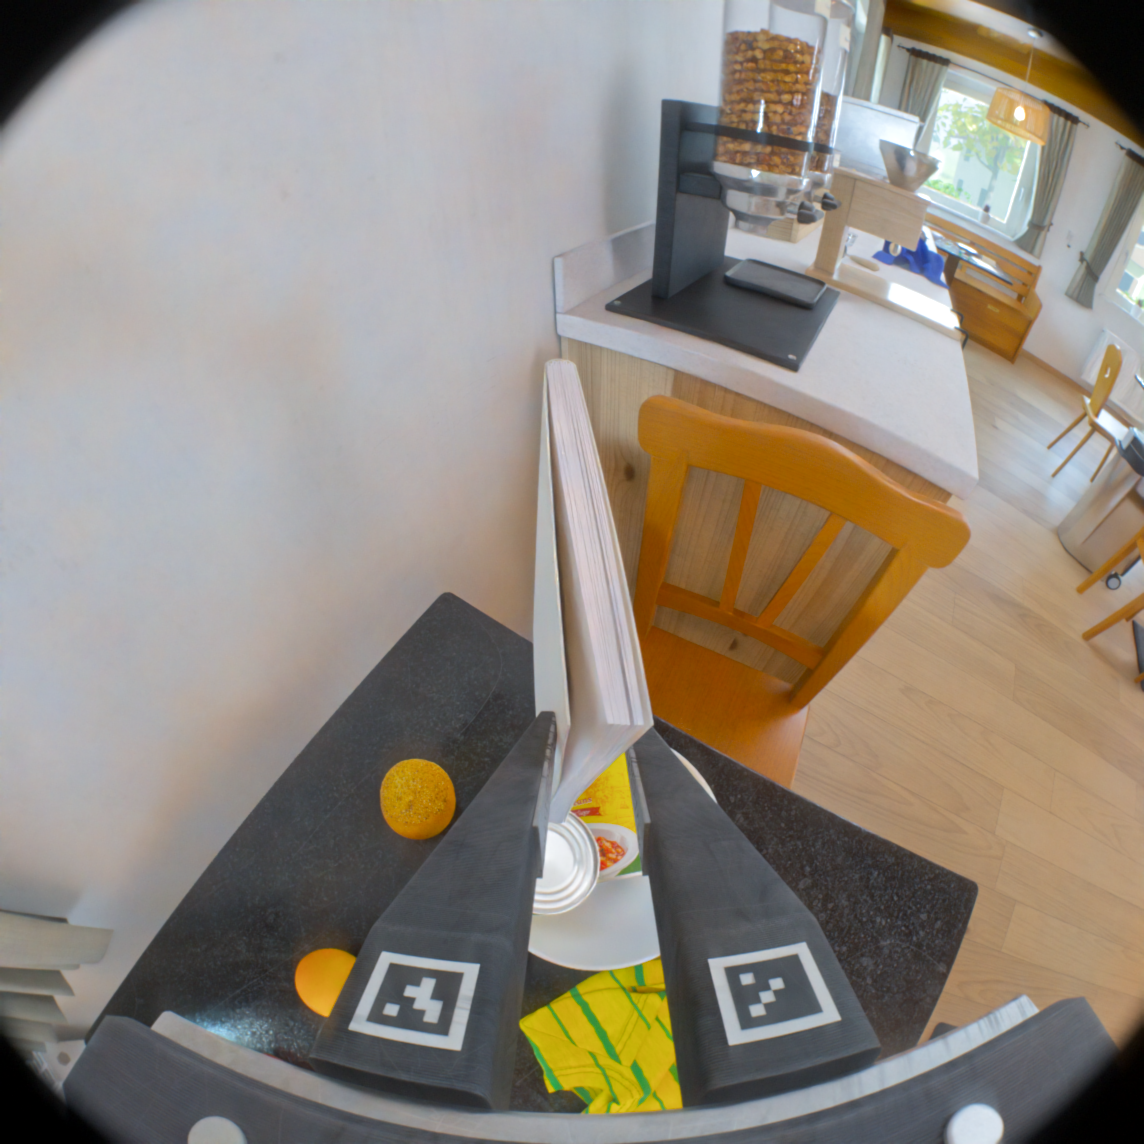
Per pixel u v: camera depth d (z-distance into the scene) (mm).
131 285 204
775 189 423
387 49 229
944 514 432
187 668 393
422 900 56
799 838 374
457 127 344
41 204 111
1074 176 1378
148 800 379
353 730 450
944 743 1088
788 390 536
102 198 146
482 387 614
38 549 216
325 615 555
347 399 441
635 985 289
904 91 1799
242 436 356
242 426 351
